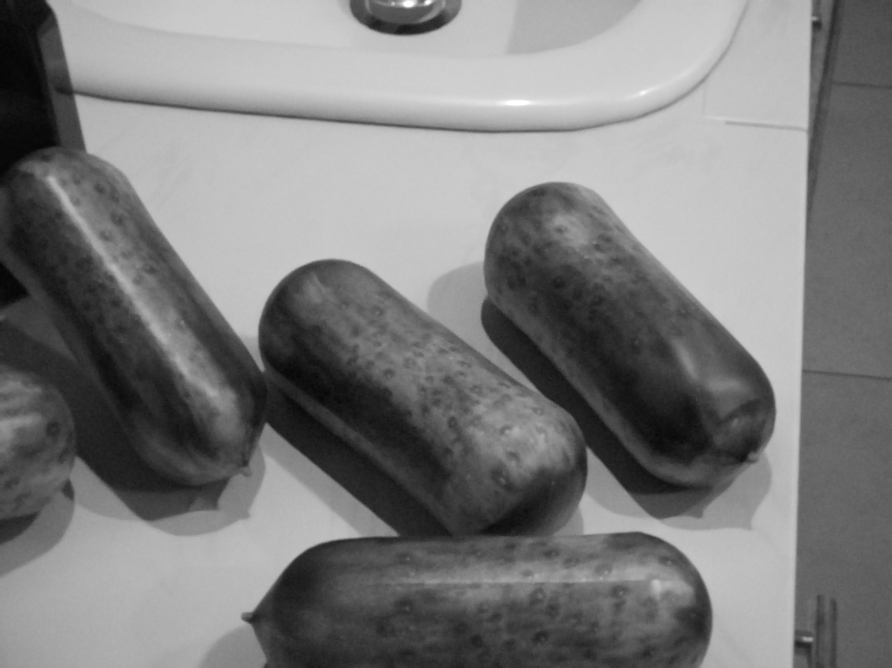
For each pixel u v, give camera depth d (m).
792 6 0.939
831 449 1.900
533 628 0.634
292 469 0.743
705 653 0.651
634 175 0.856
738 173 0.857
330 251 0.824
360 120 0.880
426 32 1.152
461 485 0.687
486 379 0.704
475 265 0.818
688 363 0.708
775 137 0.873
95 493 0.735
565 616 0.634
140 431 0.710
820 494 1.862
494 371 0.714
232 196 0.848
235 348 0.723
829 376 1.966
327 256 0.822
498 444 0.682
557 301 0.746
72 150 0.755
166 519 0.727
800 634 0.786
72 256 0.723
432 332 0.723
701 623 0.643
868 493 1.863
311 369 0.729
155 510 0.730
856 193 2.154
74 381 0.774
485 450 0.683
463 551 0.647
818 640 0.783
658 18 0.913
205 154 0.867
